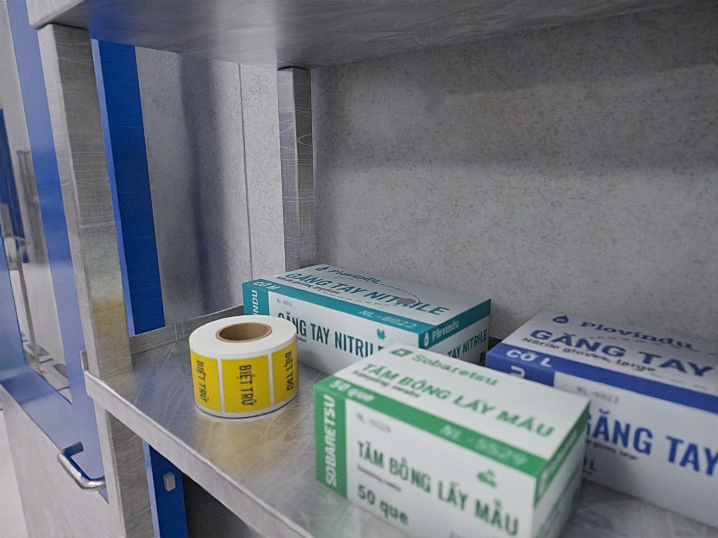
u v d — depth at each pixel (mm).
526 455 207
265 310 474
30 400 1145
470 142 463
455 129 470
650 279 382
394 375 284
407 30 384
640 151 371
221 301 815
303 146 562
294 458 310
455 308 407
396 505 247
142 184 638
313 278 510
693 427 246
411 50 457
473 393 262
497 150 446
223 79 699
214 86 717
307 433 337
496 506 207
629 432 267
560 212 419
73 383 891
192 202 818
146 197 645
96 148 389
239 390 352
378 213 554
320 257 632
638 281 388
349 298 437
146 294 665
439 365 297
